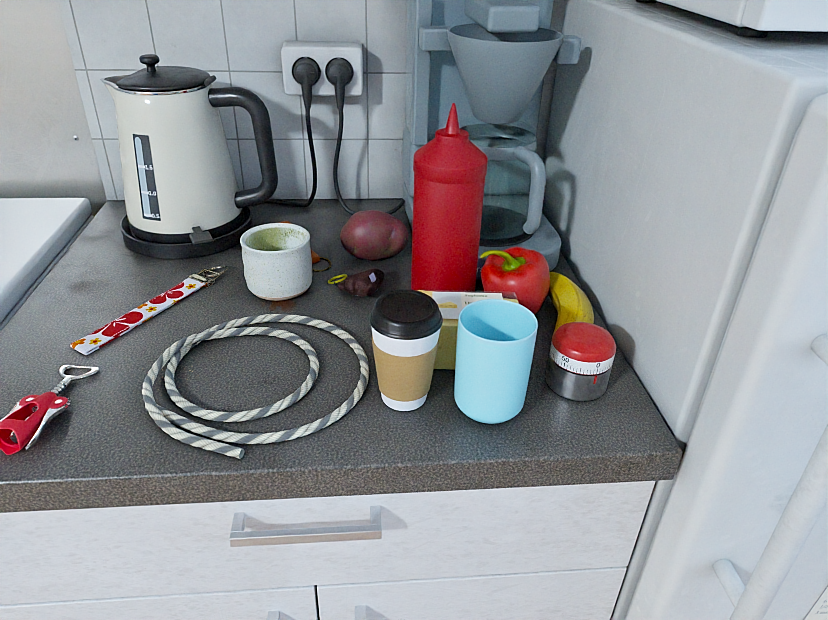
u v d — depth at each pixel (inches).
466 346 21.72
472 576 27.05
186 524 23.64
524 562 26.69
